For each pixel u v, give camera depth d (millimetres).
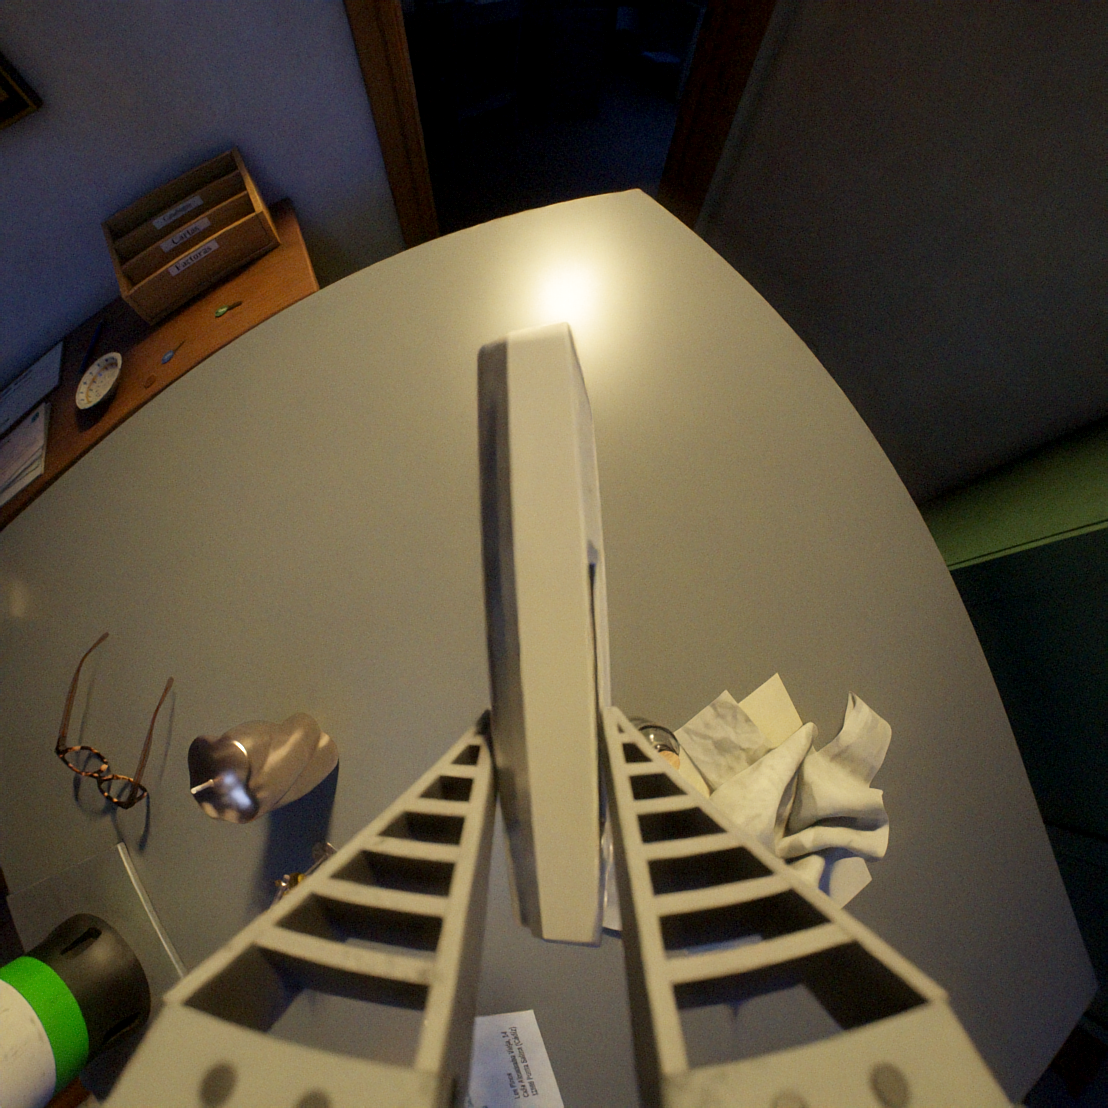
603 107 2079
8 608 318
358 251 768
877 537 390
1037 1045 218
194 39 262
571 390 78
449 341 421
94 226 374
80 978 179
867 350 920
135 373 444
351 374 408
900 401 899
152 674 321
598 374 417
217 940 255
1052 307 432
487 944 281
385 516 372
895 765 330
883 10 363
